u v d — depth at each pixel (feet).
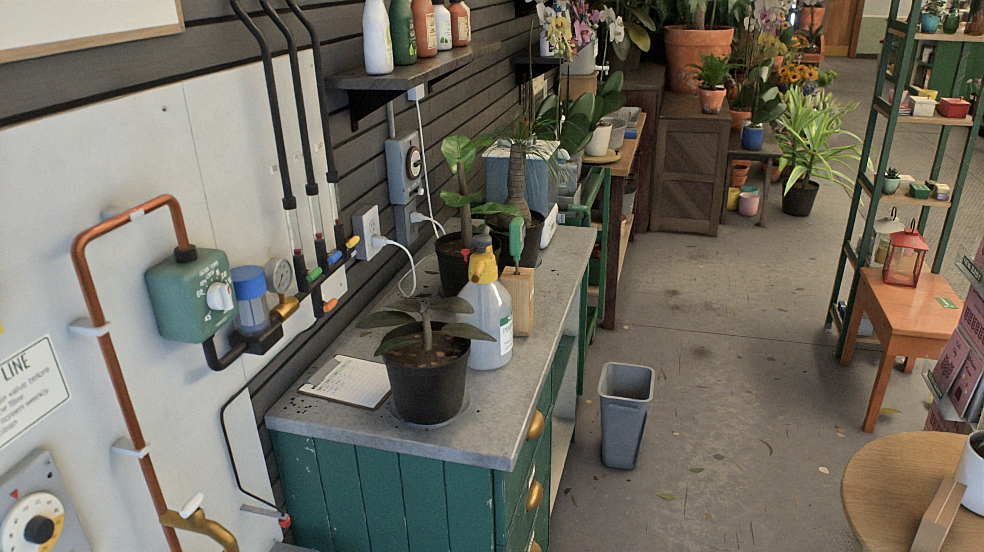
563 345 7.589
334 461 4.354
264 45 3.624
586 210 7.441
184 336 3.202
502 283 5.002
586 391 9.515
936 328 7.698
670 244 14.328
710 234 14.674
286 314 4.047
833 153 14.904
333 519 4.619
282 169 3.935
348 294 5.387
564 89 12.943
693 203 14.500
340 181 5.070
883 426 8.573
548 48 9.489
